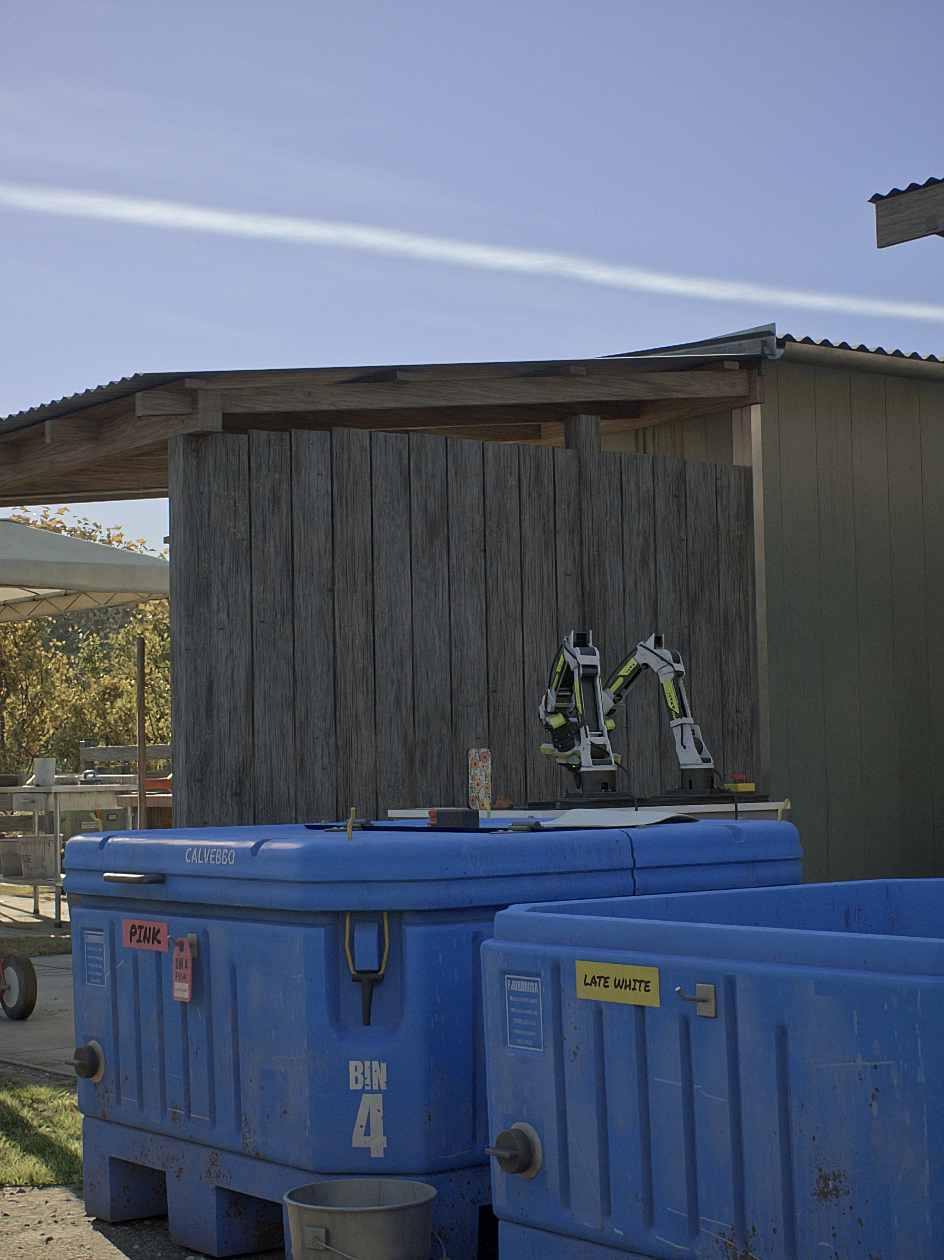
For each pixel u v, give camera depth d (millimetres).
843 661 8067
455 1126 3860
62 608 15427
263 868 3960
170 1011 4258
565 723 6284
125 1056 4407
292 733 6645
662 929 3153
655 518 7588
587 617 7354
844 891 4069
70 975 10148
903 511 8314
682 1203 3085
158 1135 4321
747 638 7815
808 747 7930
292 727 6647
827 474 8077
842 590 8087
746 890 3930
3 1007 8399
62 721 37089
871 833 8099
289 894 3883
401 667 6903
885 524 8249
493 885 3918
